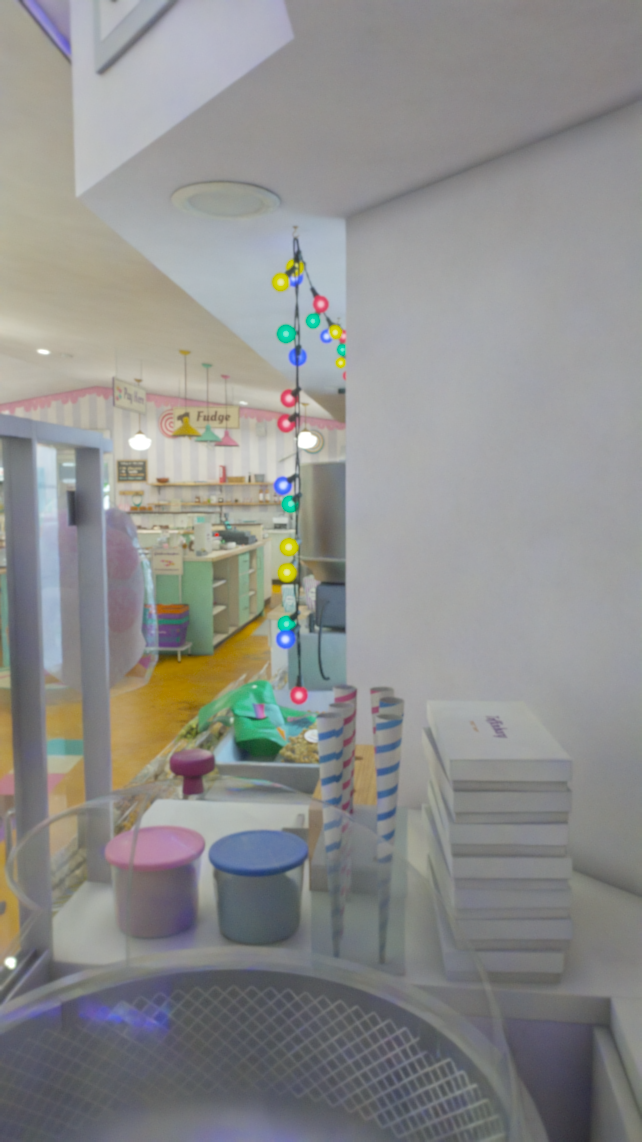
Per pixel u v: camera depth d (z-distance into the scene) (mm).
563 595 1267
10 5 2054
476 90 1096
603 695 1223
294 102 1127
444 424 1436
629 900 1178
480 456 1378
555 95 1111
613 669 1208
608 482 1197
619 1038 908
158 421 14648
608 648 1212
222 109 1146
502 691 1370
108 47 1319
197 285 2104
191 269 1955
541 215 1259
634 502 1167
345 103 1131
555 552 1274
